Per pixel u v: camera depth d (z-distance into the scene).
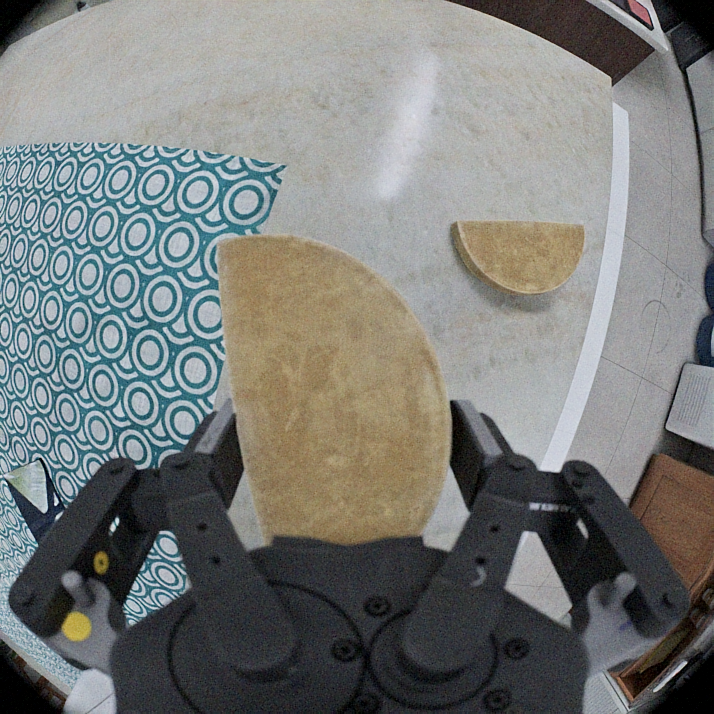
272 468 0.109
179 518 0.061
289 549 0.064
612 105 0.307
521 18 0.524
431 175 0.321
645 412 1.155
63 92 0.308
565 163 0.317
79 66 0.304
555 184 0.319
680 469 0.925
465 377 0.336
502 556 0.054
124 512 0.077
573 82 0.306
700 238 1.090
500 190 0.321
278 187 0.323
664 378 1.143
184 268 0.329
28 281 0.331
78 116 0.313
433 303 0.331
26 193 0.321
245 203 0.324
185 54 0.308
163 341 0.335
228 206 0.324
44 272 0.330
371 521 0.105
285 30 0.306
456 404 0.122
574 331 0.331
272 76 0.313
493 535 0.059
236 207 0.324
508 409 0.338
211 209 0.324
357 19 0.304
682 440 1.165
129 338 0.335
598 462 1.172
